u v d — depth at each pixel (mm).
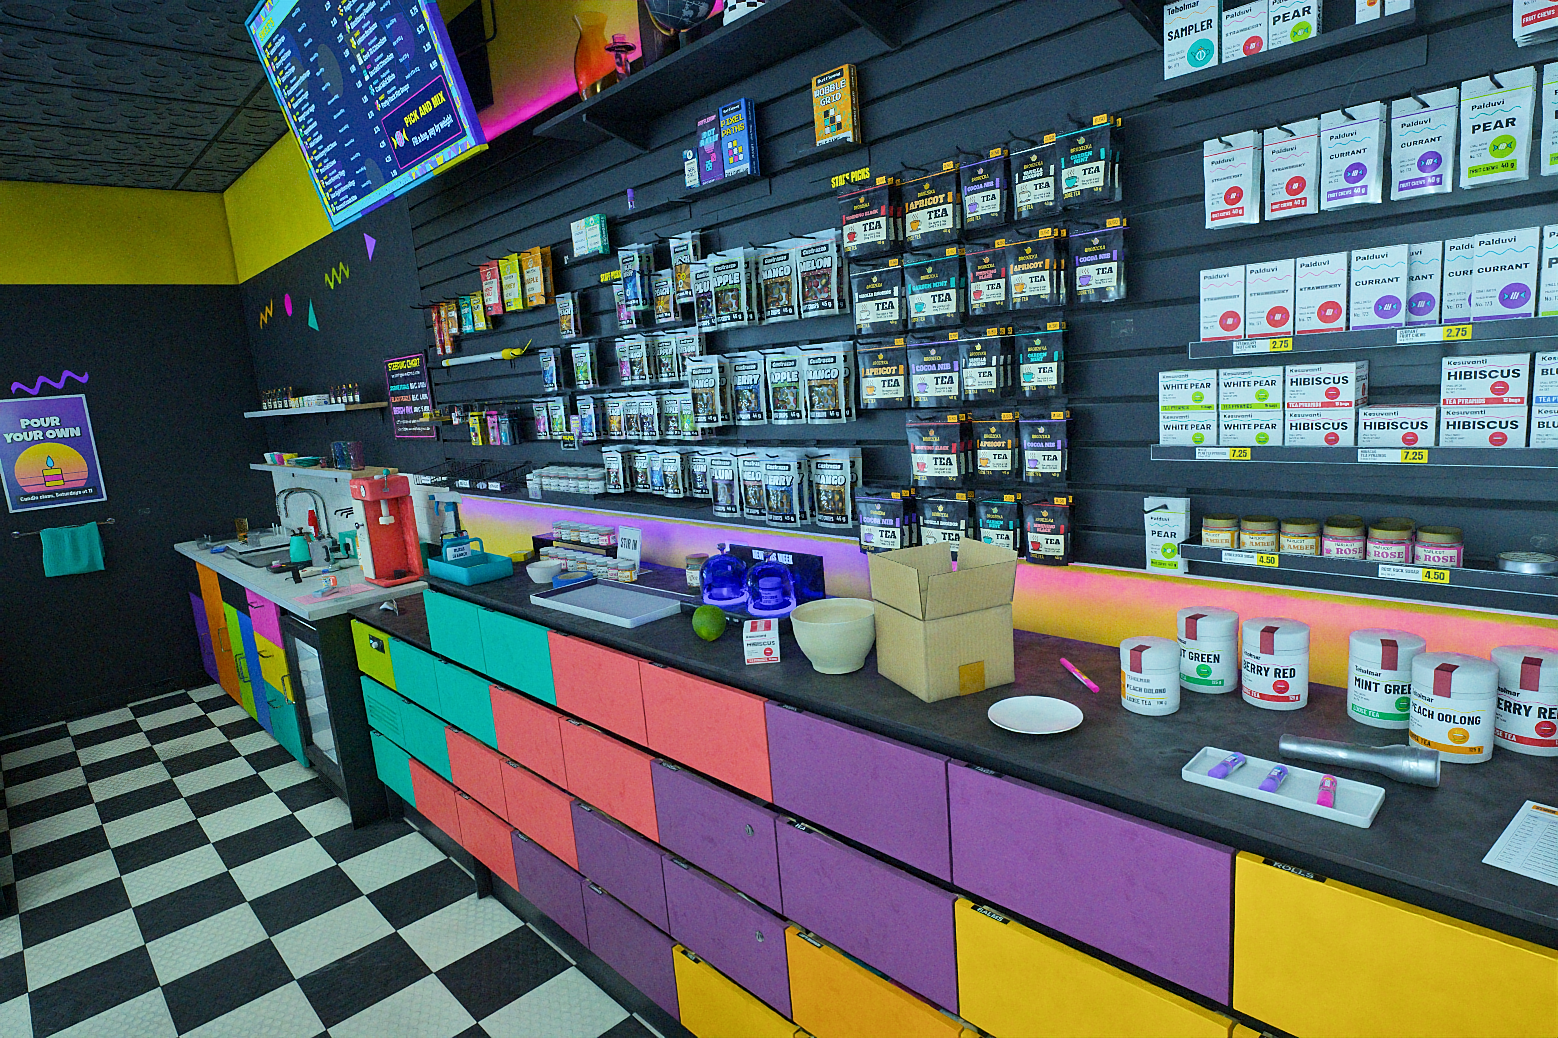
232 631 4562
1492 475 1118
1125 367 1447
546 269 2656
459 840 2883
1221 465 1360
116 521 5143
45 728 4917
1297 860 977
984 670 1416
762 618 1812
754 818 1646
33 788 4100
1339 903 911
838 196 1727
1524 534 1108
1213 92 1273
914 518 1788
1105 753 1166
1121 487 1506
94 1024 2440
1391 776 1024
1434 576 1097
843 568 2039
